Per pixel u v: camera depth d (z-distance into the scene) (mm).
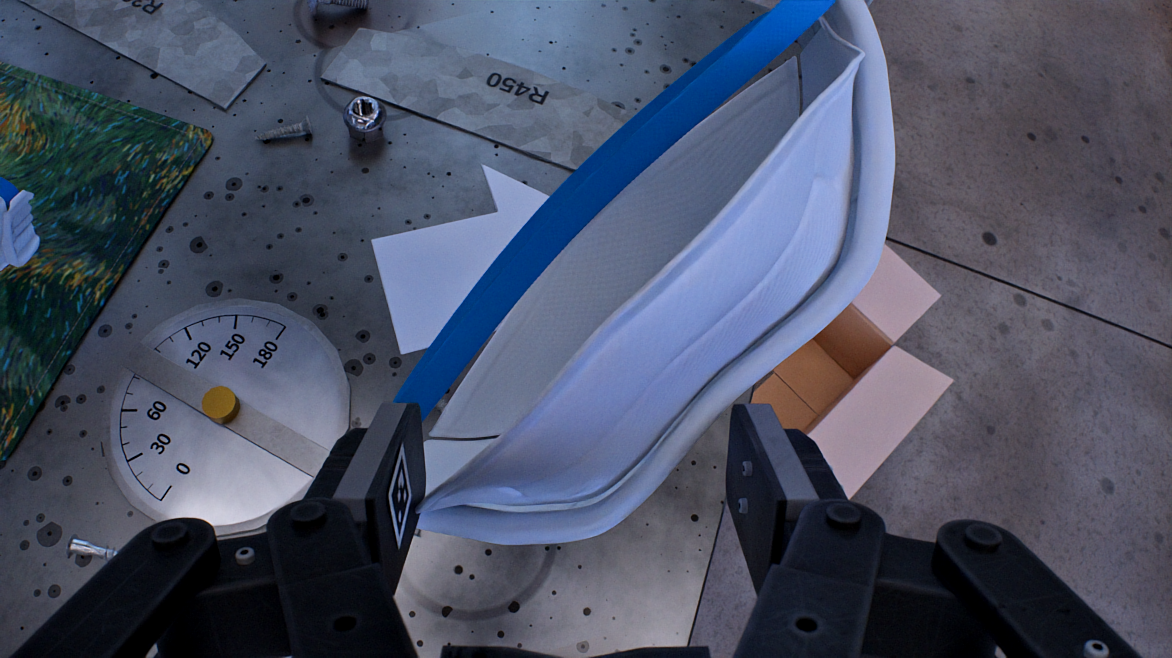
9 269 380
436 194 434
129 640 86
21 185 402
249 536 114
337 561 101
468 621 340
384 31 482
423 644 333
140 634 88
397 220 423
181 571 98
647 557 362
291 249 408
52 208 398
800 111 495
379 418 143
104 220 399
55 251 388
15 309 371
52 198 401
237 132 436
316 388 374
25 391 354
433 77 467
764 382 1355
